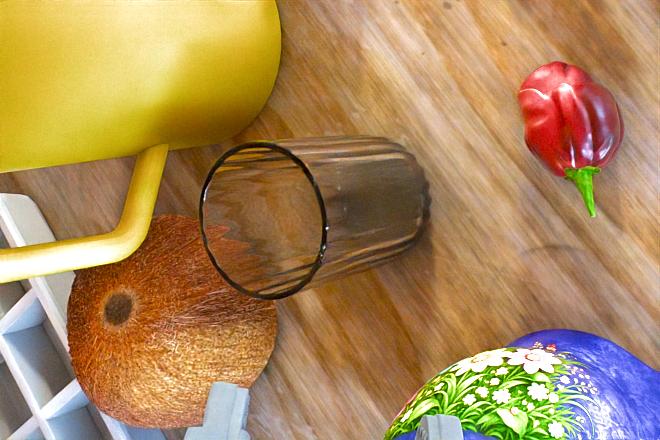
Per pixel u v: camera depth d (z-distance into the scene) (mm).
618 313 405
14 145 365
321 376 496
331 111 472
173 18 407
